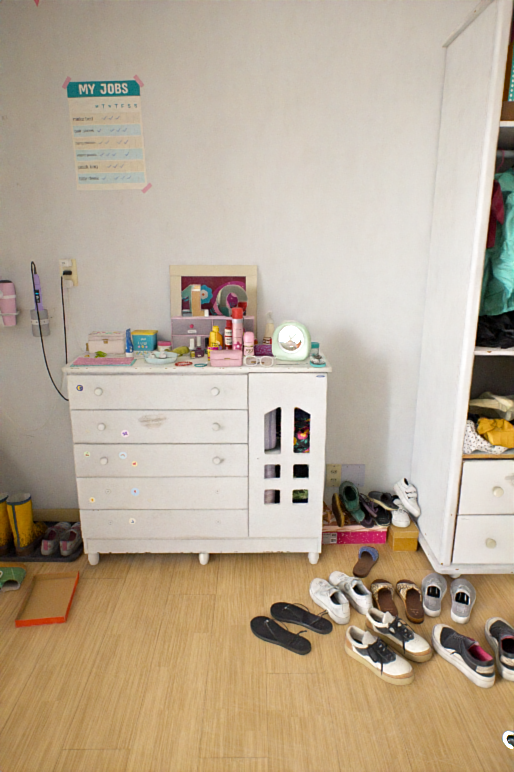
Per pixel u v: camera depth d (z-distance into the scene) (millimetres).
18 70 2108
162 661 1755
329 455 2560
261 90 2136
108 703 1595
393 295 2360
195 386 2035
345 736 1491
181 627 1910
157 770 1394
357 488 2525
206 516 2183
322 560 2314
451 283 2035
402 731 1506
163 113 2155
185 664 1743
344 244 2299
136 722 1533
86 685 1660
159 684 1664
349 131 2180
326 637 1864
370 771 1392
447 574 2219
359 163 2213
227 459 2117
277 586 2139
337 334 2404
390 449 2555
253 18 2069
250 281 2312
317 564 2285
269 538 2232
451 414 2036
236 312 2111
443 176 2120
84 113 2149
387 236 2293
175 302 2322
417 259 2320
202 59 2105
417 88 2141
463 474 2048
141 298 2351
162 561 2304
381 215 2269
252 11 2063
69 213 2253
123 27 2072
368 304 2369
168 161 2203
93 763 1412
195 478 2137
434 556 2218
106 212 2253
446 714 1561
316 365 1996
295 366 2024
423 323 2370
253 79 2126
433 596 2046
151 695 1624
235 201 2247
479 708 1581
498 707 1585
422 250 2310
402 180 2233
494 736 1492
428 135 2188
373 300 2365
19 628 1903
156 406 2055
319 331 2399
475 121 1815
